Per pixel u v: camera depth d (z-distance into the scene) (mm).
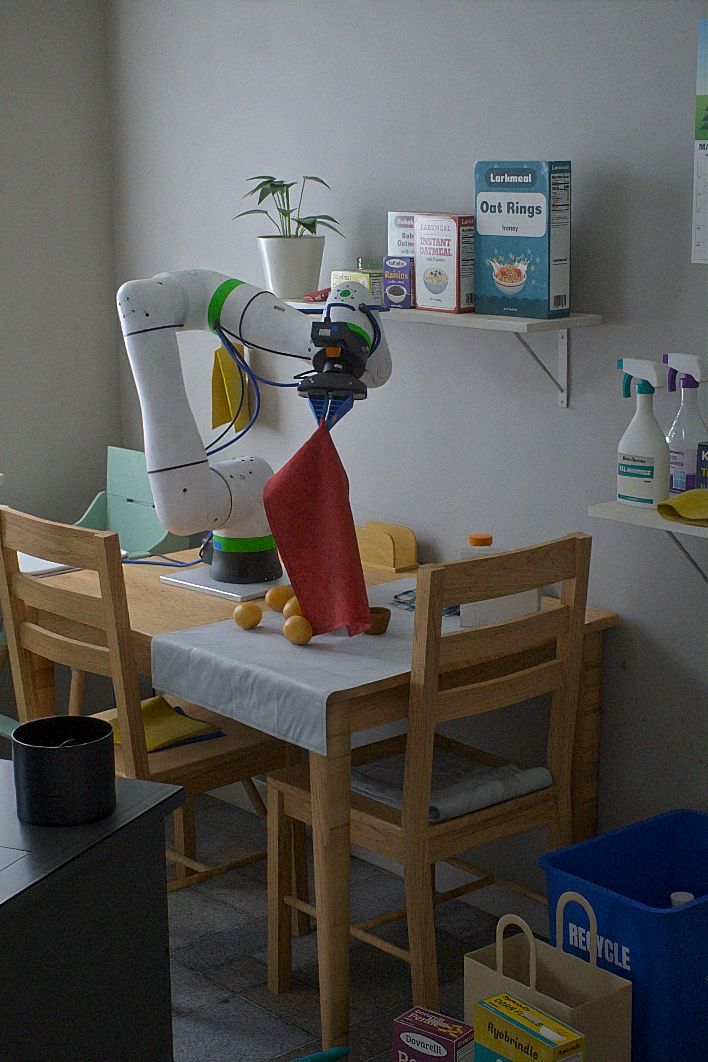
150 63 4597
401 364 4066
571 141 3603
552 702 3551
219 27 4371
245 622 3572
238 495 3820
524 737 3949
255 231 4382
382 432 4147
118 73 4705
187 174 4550
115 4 4670
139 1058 2496
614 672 3725
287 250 4019
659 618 3614
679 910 3133
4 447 4708
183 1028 3600
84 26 4681
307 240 4022
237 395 4424
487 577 3292
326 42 4095
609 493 3664
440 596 3231
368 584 3934
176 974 3830
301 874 3978
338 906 3318
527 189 3523
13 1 4542
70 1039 2335
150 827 2477
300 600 3491
